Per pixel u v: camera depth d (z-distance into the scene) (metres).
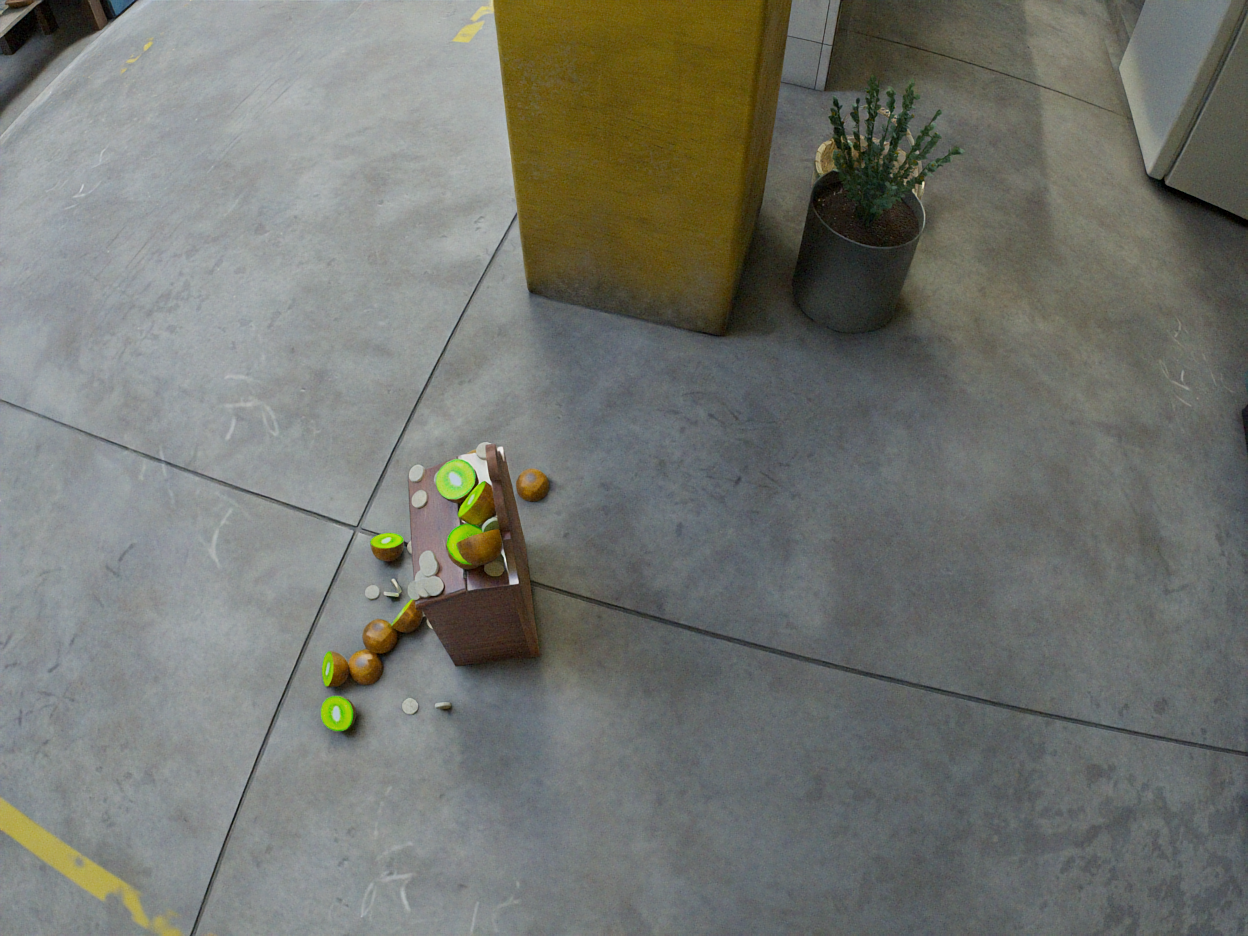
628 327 1.636
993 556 1.389
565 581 1.376
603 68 1.170
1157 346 1.633
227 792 1.185
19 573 1.365
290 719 1.252
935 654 1.304
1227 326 1.673
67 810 1.145
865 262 1.460
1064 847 1.128
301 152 1.938
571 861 1.151
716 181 1.297
